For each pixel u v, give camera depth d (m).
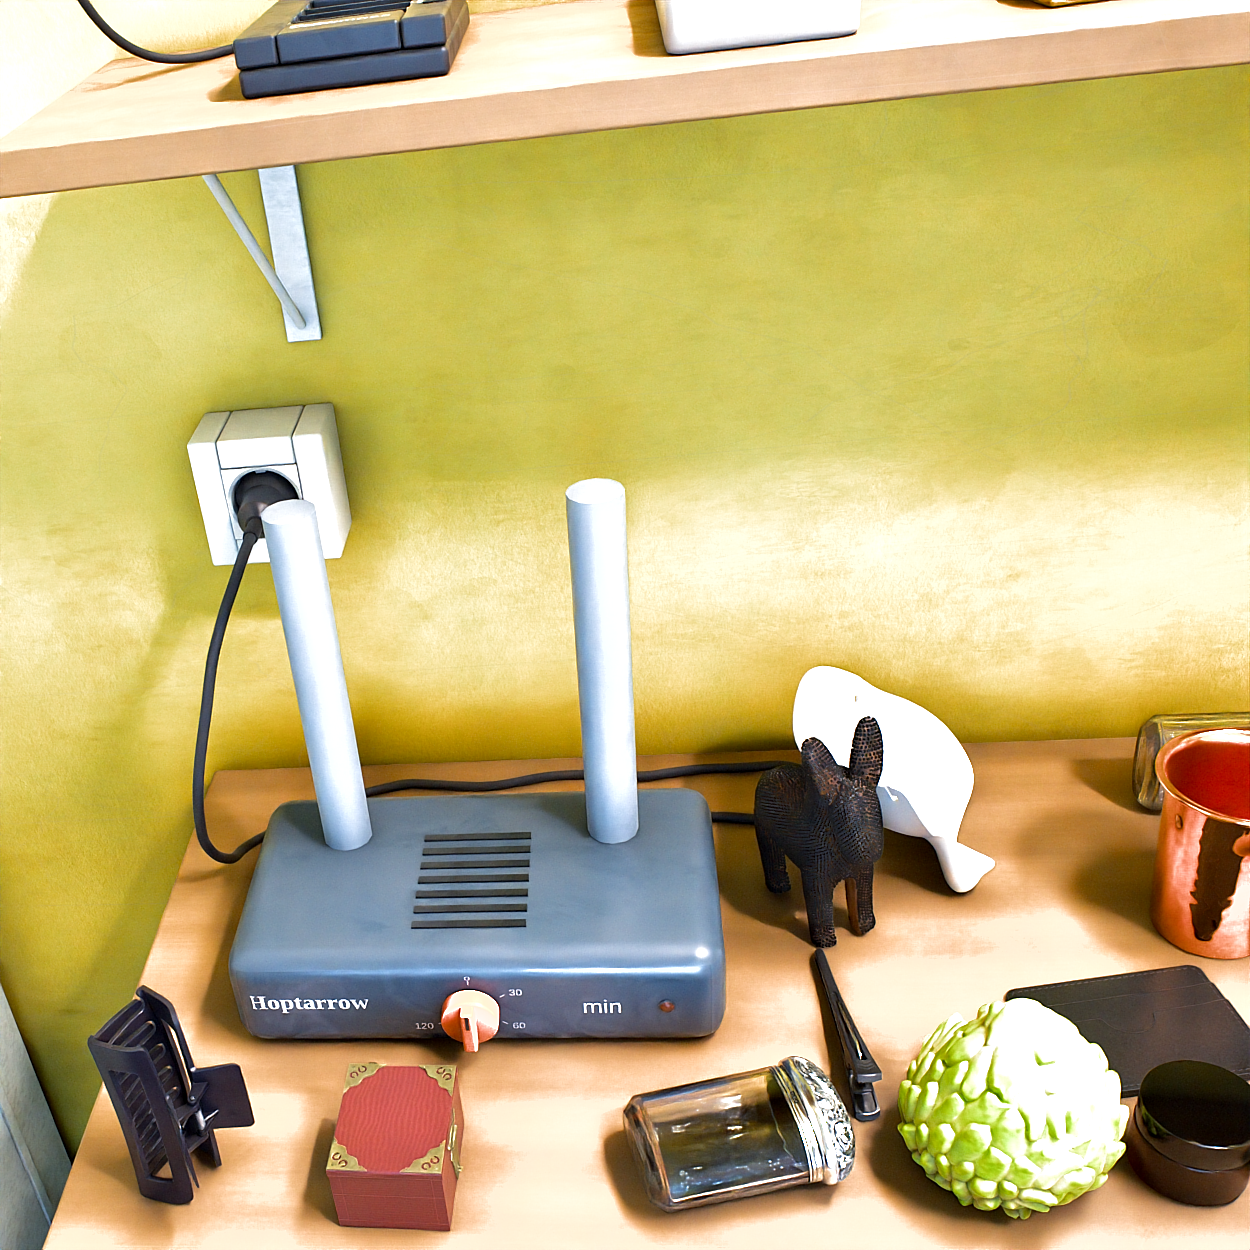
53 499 0.921
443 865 0.792
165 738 1.022
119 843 1.085
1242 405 0.793
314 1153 0.725
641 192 0.768
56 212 0.814
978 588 0.877
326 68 0.602
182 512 0.915
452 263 0.803
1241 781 0.751
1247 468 0.813
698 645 0.924
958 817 0.863
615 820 0.781
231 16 0.743
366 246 0.804
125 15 0.749
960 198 0.750
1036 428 0.815
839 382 0.814
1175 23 0.519
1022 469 0.830
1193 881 0.727
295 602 0.726
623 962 0.722
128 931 1.137
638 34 0.619
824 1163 0.646
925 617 0.893
